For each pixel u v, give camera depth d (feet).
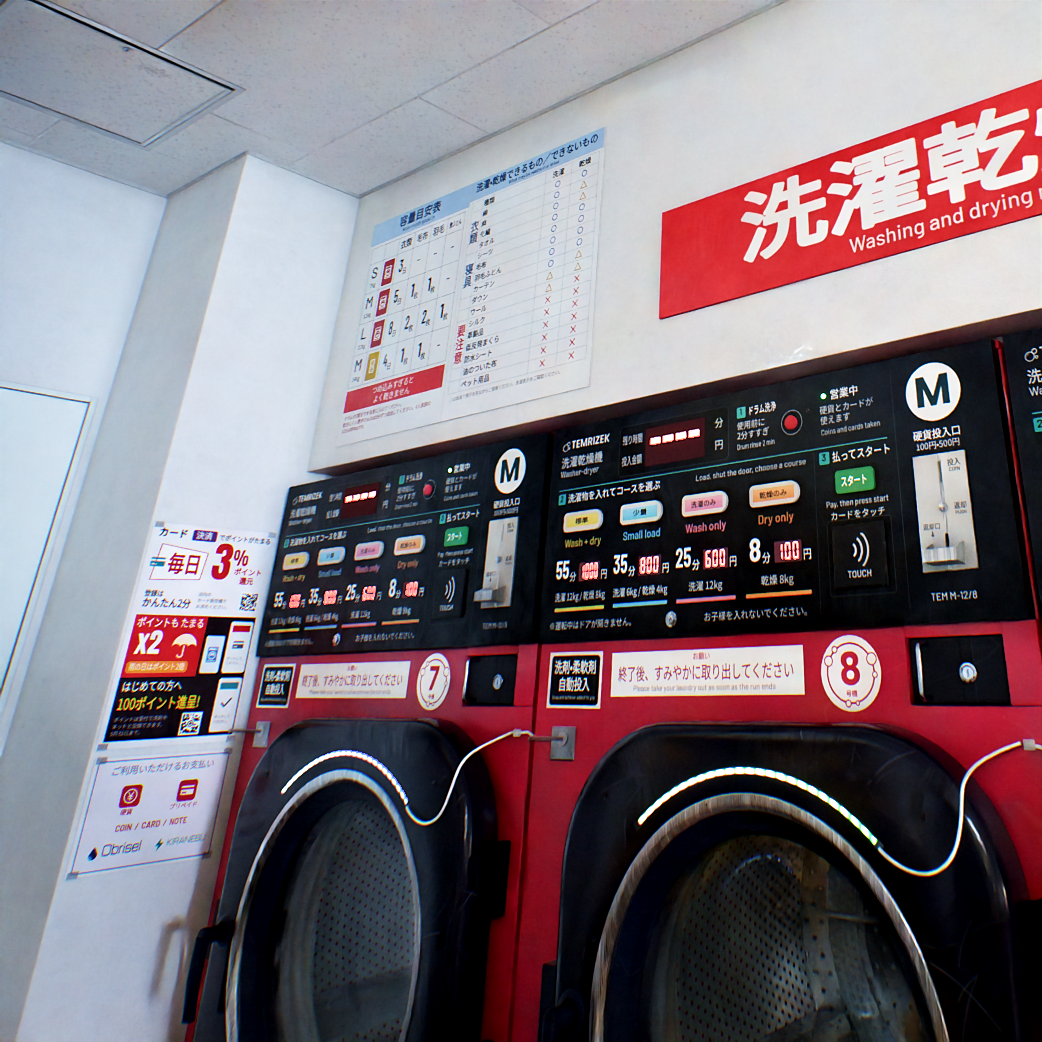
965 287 4.747
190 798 6.345
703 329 5.674
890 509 4.402
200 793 6.400
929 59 5.410
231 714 6.687
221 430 7.171
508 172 7.462
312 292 8.101
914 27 5.563
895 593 4.241
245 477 7.220
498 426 6.446
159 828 6.158
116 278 8.126
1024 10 5.148
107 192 8.259
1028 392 4.218
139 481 6.943
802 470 4.755
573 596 5.332
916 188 5.114
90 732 6.070
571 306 6.438
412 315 7.524
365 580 6.464
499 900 4.875
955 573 4.116
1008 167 4.828
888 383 4.648
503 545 5.787
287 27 6.486
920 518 4.286
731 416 5.140
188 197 8.382
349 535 6.752
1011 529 4.044
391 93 7.244
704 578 4.864
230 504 7.077
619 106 6.950
